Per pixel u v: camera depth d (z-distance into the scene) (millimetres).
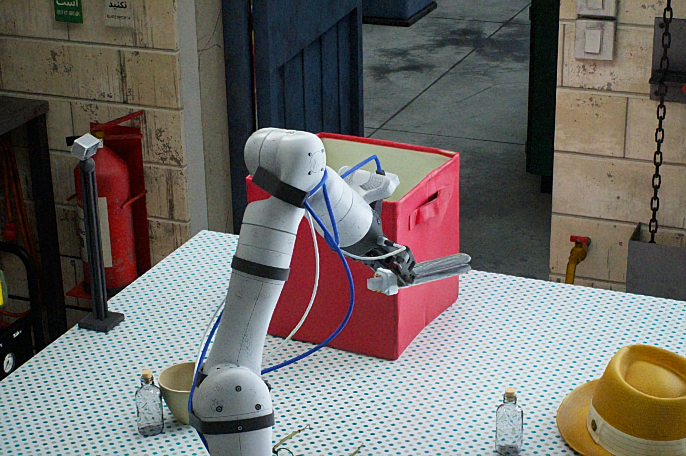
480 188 5226
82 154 2349
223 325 1784
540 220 4923
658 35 2823
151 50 3299
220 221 3608
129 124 3398
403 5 7462
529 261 4596
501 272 4520
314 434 2125
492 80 6528
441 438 2106
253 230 1747
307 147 1740
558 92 2953
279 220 1746
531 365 2315
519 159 5513
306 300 2370
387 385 2262
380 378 2284
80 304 3661
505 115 6035
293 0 3685
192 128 3401
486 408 2187
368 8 7545
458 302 2543
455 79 6555
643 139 2919
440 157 2460
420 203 2320
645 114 2898
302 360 2347
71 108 3447
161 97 3336
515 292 2578
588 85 2922
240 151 3589
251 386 1715
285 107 3764
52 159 3526
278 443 2081
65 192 3548
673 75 2806
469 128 5882
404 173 2505
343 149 2546
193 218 3467
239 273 1753
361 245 1892
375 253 1934
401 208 2244
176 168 3392
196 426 1736
